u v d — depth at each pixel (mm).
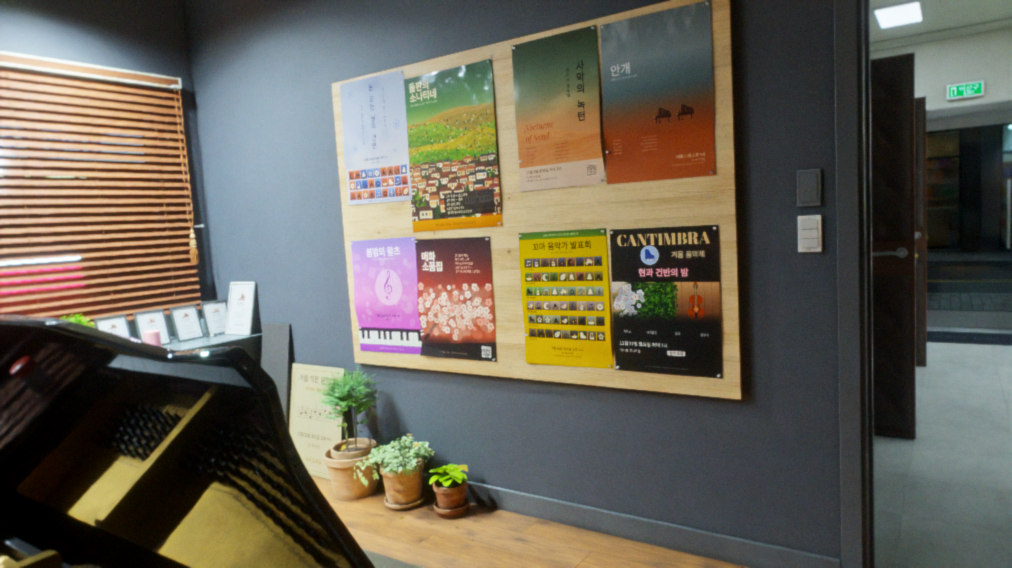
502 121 2771
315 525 491
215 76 3866
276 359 3777
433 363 3138
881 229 3542
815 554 2289
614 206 2534
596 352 2643
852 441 2177
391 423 3380
